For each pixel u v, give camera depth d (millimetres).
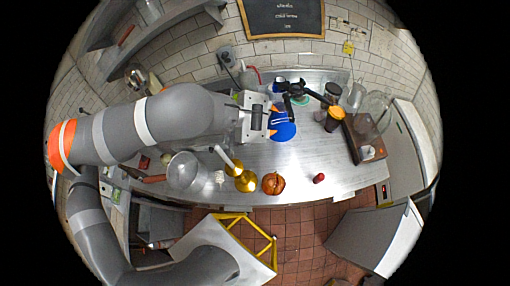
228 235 416
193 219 1228
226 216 615
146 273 95
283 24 377
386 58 281
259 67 621
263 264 322
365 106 720
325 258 682
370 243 263
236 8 331
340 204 949
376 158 306
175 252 388
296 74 610
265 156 488
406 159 381
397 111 475
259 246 955
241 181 397
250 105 323
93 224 67
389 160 637
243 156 510
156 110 158
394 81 378
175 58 542
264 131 356
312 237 870
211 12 264
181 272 162
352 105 491
